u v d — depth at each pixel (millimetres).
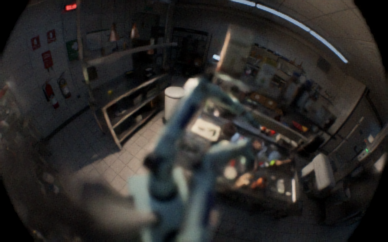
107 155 1541
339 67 1500
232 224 1097
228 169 861
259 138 1188
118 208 91
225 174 827
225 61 769
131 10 1885
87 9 1016
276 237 846
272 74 675
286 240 754
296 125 1386
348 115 1343
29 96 693
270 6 1300
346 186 592
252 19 2364
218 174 388
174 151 470
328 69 1810
